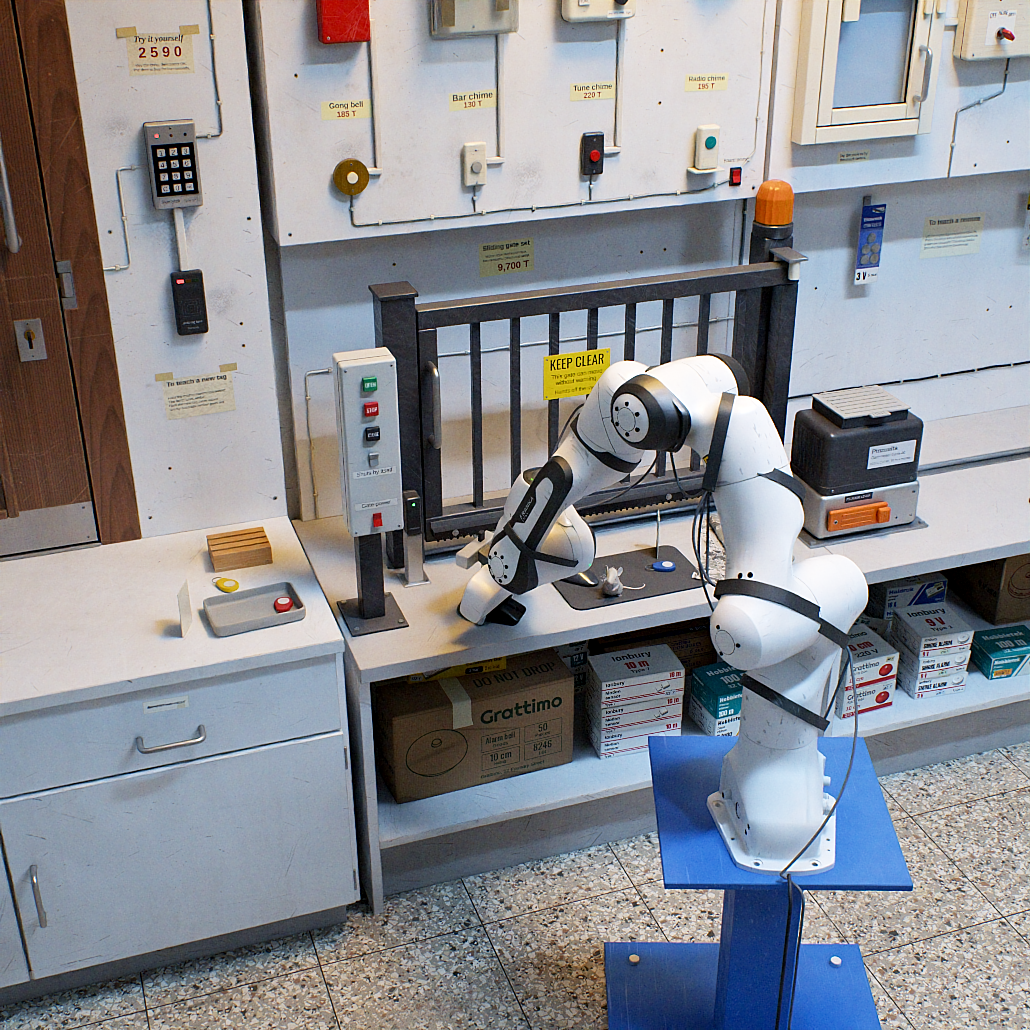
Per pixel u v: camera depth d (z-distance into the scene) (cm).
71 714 214.8
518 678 264.1
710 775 214.8
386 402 221.8
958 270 304.8
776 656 186.0
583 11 236.6
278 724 228.0
